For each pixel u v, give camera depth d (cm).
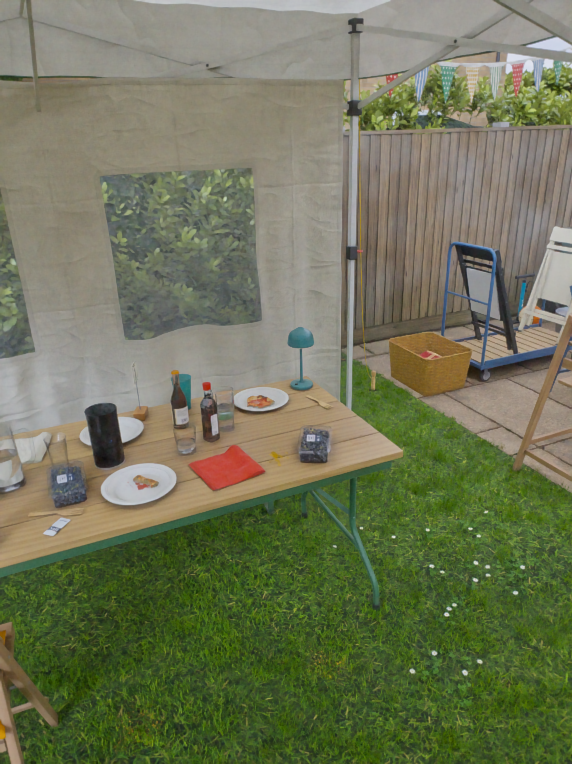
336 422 208.7
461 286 535.0
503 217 524.4
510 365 451.0
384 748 169.1
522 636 205.4
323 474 177.6
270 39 256.1
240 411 220.2
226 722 178.5
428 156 470.4
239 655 201.9
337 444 193.4
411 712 179.5
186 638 209.7
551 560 241.7
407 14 235.6
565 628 208.1
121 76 237.9
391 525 267.4
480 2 199.3
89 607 225.6
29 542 150.0
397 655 197.5
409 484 298.9
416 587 229.7
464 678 190.2
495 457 321.1
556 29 138.9
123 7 229.1
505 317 410.0
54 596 231.2
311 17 259.6
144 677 194.7
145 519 157.7
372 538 259.1
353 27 263.3
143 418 215.0
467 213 507.0
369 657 199.2
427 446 335.4
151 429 208.5
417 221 487.9
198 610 222.2
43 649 206.4
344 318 494.7
